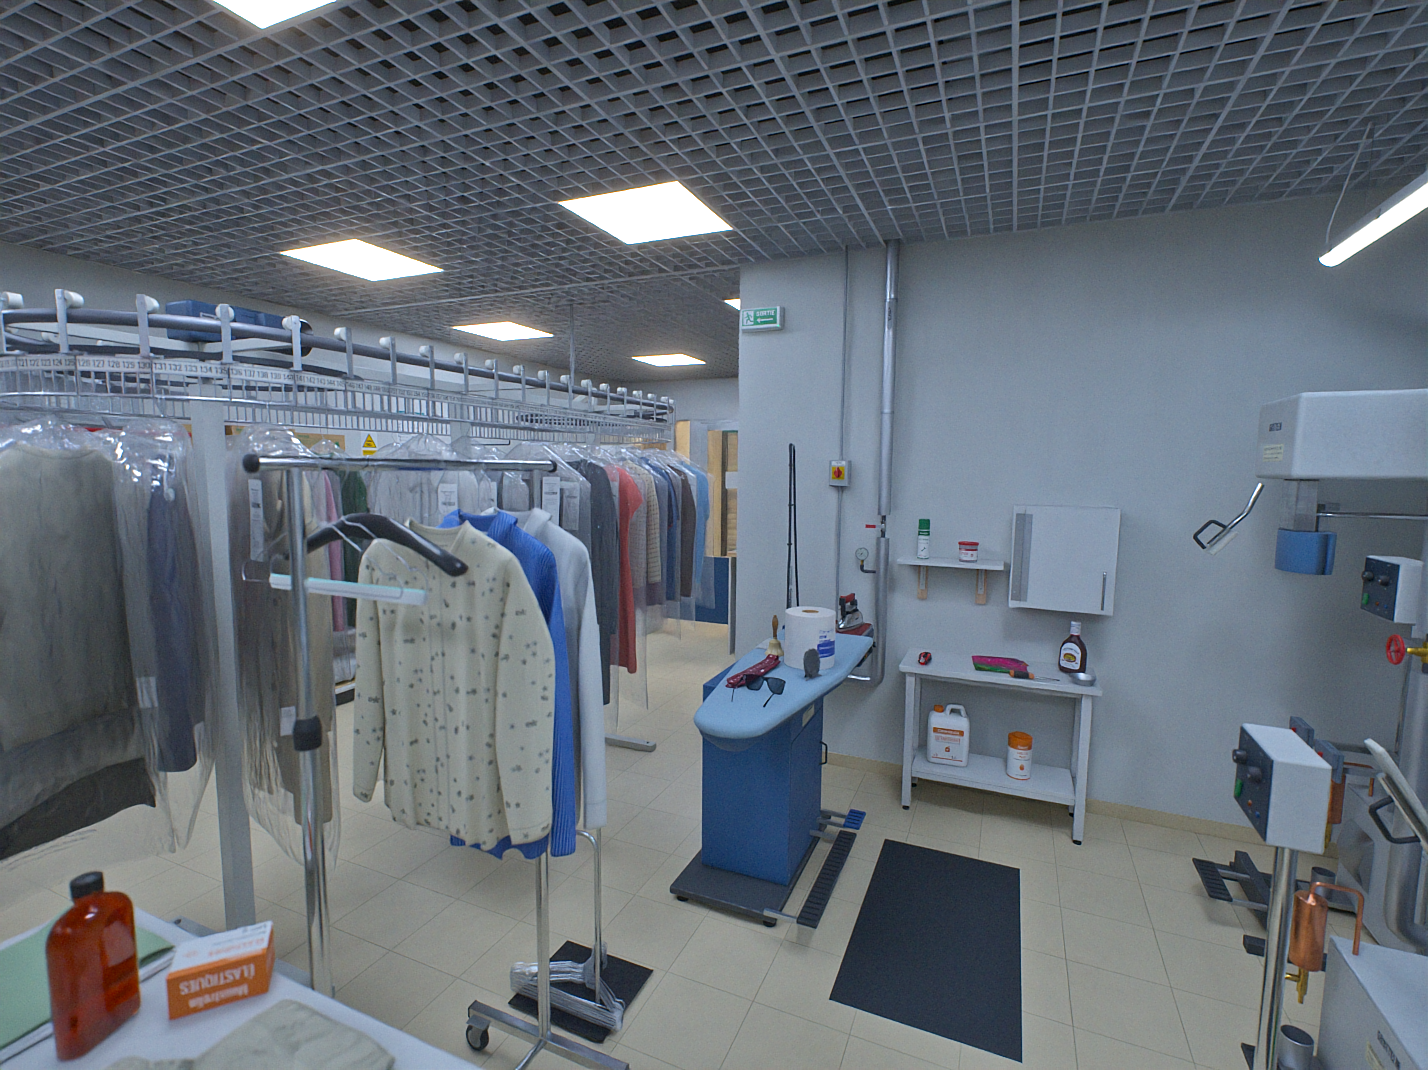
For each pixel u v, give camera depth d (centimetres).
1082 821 294.3
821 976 217.9
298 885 262.4
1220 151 240.8
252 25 172.2
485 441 661.8
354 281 416.5
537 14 167.7
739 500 383.1
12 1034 84.5
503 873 271.4
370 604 145.1
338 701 459.8
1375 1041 157.3
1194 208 285.8
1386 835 149.9
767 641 285.3
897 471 346.6
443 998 207.4
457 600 135.4
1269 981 137.6
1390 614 199.9
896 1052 189.7
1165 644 306.0
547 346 626.8
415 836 297.9
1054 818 318.7
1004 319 320.5
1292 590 285.7
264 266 389.4
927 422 338.6
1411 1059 143.9
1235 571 293.1
